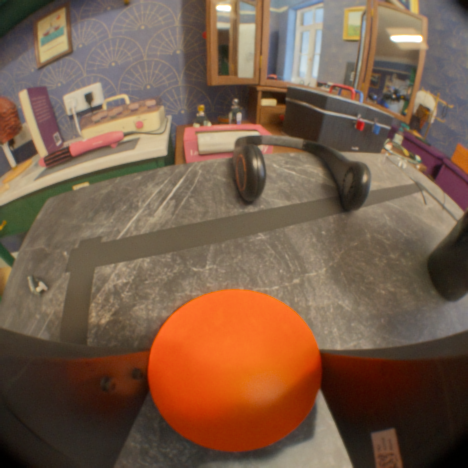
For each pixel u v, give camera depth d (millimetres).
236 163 198
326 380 58
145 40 424
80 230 161
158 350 72
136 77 525
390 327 92
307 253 145
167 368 66
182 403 55
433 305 93
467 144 440
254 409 53
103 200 198
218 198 197
